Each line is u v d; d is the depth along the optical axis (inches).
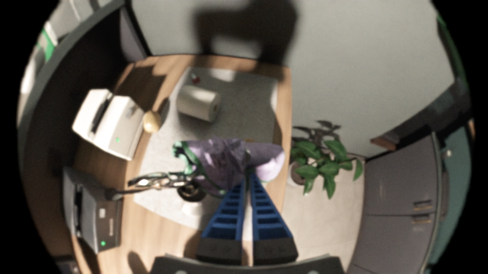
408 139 72.55
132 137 8.95
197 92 9.32
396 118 16.02
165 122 10.88
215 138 3.13
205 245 1.99
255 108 11.88
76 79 6.40
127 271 4.57
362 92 15.33
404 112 13.44
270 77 13.54
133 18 8.88
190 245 7.33
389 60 8.19
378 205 25.92
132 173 8.91
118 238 5.79
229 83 12.85
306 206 35.53
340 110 21.18
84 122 5.41
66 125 6.20
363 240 24.92
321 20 8.73
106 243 4.11
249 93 12.49
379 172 30.32
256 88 12.79
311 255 28.72
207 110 9.19
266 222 2.96
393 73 9.27
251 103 12.06
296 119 28.00
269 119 11.54
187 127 10.82
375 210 26.36
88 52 6.70
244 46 14.48
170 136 10.42
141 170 9.09
